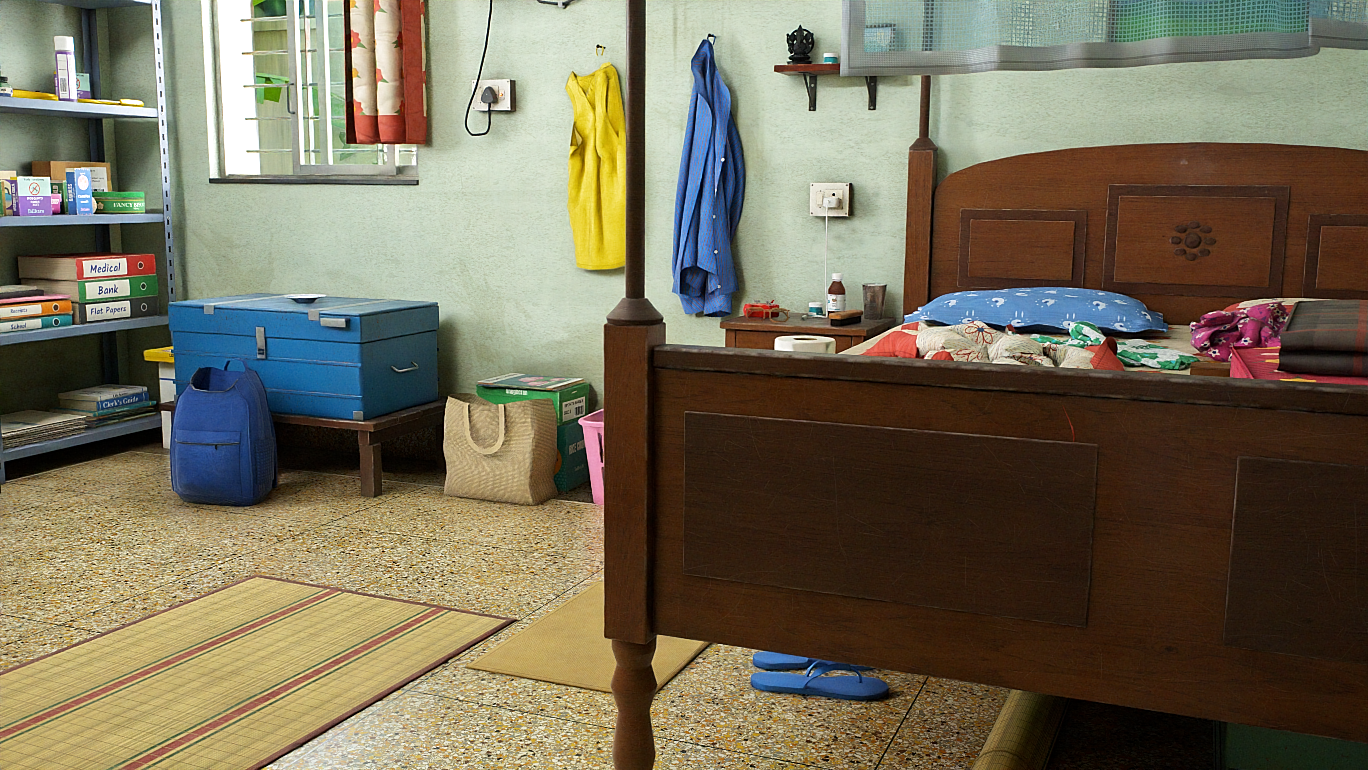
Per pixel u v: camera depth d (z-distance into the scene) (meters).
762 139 3.788
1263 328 2.566
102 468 4.226
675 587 1.831
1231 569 1.533
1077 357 2.091
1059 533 1.605
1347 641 1.495
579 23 3.959
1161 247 3.336
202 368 3.812
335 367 3.832
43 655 2.551
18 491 3.903
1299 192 3.204
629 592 1.837
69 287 4.274
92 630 2.702
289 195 4.478
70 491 3.910
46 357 4.529
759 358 1.722
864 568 1.712
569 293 4.110
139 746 2.144
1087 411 1.575
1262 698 1.546
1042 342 2.519
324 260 4.461
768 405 1.736
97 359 4.741
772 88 3.753
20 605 2.857
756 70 3.764
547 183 4.083
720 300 3.841
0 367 4.357
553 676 2.461
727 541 1.783
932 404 1.649
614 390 1.799
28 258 4.318
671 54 3.858
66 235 4.573
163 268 4.746
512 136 4.106
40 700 2.330
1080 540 1.597
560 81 4.013
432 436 4.380
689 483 1.793
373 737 2.193
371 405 3.857
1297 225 3.216
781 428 1.728
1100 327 3.015
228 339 3.974
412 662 2.531
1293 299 2.933
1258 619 1.530
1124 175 3.356
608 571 1.846
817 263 3.779
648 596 1.836
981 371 1.610
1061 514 1.601
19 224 3.986
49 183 4.097
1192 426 1.531
